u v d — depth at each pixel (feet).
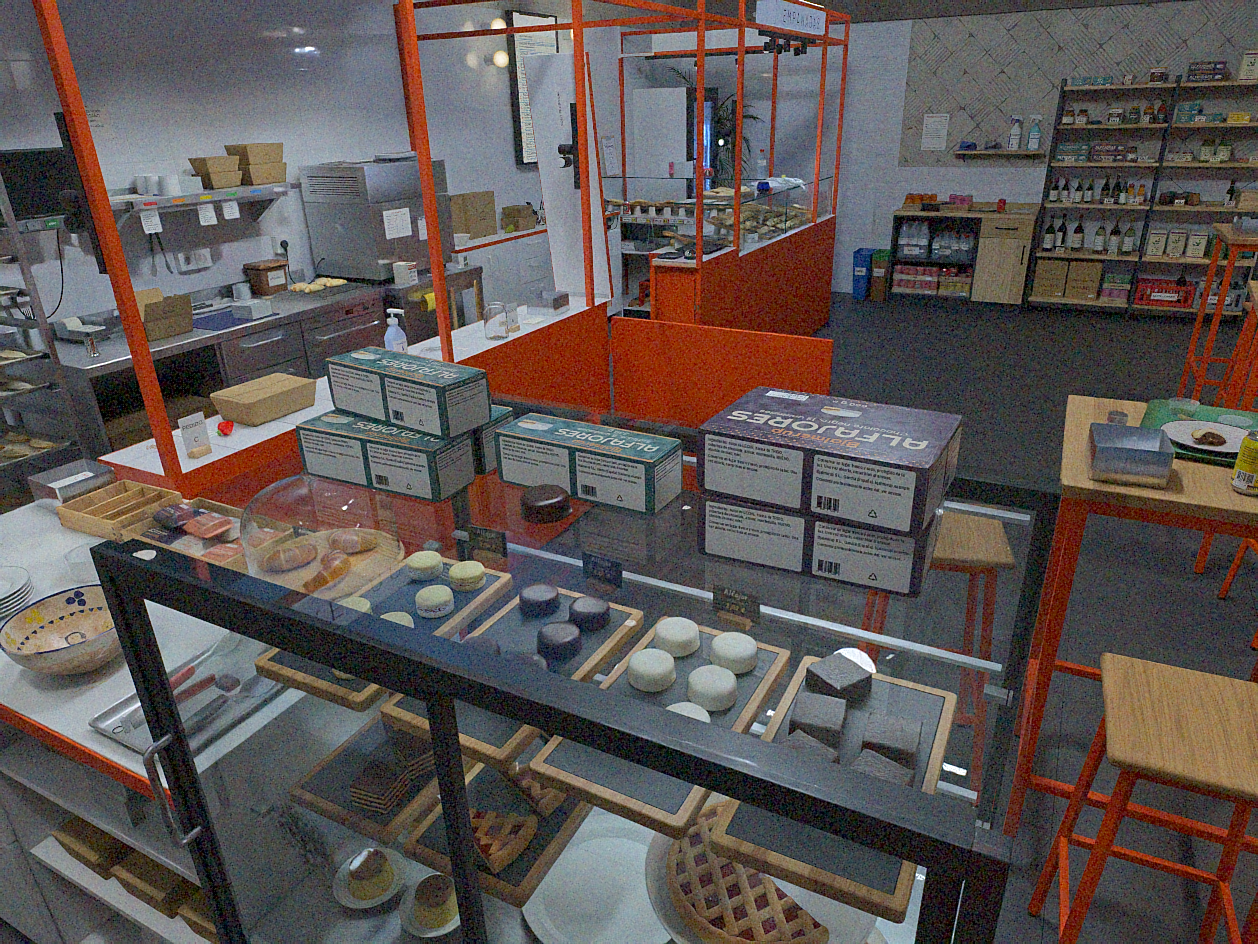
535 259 20.074
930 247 25.546
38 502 6.571
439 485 3.382
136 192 12.344
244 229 14.080
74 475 6.821
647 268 25.590
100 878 5.298
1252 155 21.208
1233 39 20.550
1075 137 22.807
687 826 2.852
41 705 4.352
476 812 3.783
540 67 11.126
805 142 26.130
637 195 25.712
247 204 14.049
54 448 10.252
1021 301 23.728
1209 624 9.809
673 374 12.257
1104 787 7.546
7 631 4.521
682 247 16.368
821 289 22.471
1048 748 8.014
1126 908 6.421
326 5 14.754
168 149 12.706
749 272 17.384
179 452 7.152
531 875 3.546
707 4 25.845
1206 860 6.804
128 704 4.298
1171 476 5.423
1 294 9.530
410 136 17.012
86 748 4.051
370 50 15.785
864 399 17.487
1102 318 23.275
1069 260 23.973
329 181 14.372
